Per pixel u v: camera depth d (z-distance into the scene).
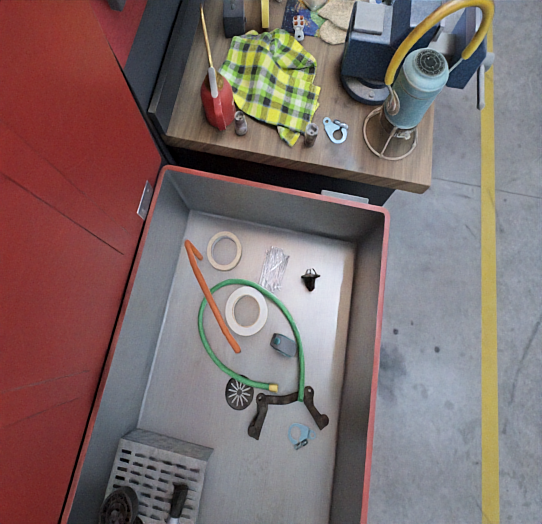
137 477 0.624
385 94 0.692
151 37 0.620
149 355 0.729
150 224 0.625
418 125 0.690
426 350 1.427
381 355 1.425
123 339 0.588
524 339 1.430
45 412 0.406
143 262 0.621
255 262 0.813
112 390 0.577
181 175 0.665
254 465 0.695
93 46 0.366
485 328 1.446
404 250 1.548
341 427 0.688
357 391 0.613
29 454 0.388
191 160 0.800
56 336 0.399
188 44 0.739
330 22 0.756
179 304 0.789
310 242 0.823
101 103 0.403
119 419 0.626
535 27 1.881
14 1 0.255
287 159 0.679
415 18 0.553
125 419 0.654
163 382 0.743
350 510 0.544
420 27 0.432
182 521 0.604
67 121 0.345
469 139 1.698
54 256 0.366
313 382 0.736
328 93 0.716
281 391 0.733
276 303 0.769
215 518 0.671
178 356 0.757
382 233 0.615
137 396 0.697
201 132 0.697
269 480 0.687
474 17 0.543
